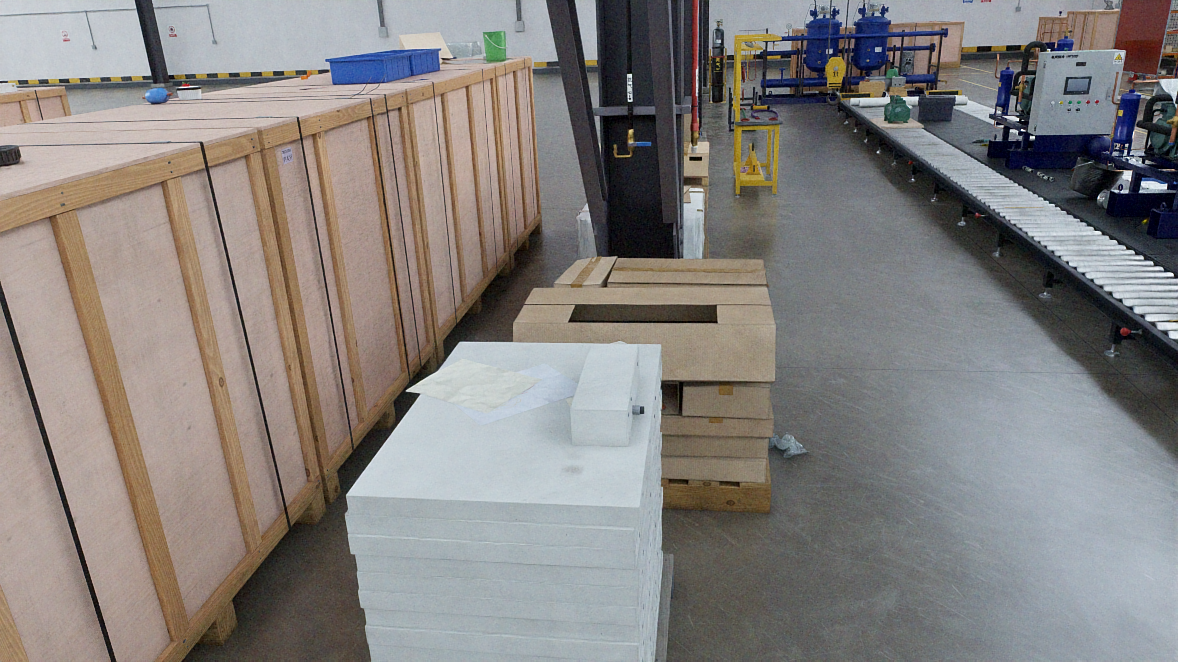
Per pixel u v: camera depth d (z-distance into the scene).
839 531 2.838
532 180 6.652
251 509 2.579
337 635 2.457
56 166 1.980
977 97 14.911
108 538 1.993
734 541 2.810
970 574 2.599
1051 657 2.260
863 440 3.420
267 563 2.801
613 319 3.185
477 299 5.049
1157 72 14.736
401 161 3.840
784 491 3.086
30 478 1.761
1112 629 2.350
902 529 2.834
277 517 2.776
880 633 2.372
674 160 3.174
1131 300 4.088
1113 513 2.871
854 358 4.211
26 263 1.743
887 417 3.601
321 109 3.050
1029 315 4.676
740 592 2.563
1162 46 14.578
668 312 3.144
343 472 3.349
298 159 2.883
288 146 2.814
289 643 2.433
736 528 2.879
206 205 2.362
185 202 2.234
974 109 11.321
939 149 8.406
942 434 3.440
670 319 3.154
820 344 4.403
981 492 3.026
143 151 2.167
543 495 1.569
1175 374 3.884
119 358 2.022
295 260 2.872
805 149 10.339
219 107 3.304
